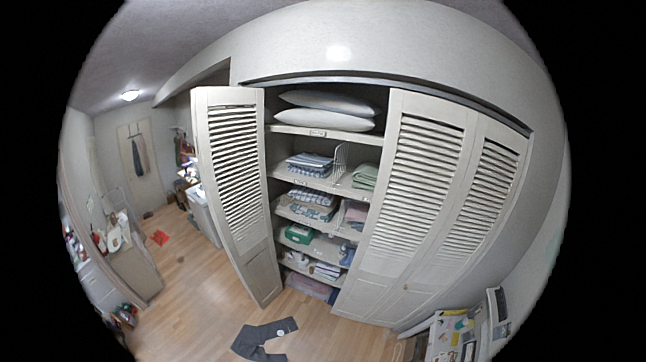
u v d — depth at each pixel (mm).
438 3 186
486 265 406
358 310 1045
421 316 728
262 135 818
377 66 433
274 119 1091
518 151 248
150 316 531
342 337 982
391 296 811
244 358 639
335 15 397
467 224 474
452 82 329
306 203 1117
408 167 553
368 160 1179
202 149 543
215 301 1181
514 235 285
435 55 319
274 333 992
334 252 1226
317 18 428
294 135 1385
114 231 684
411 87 433
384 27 353
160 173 2429
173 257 1529
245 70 659
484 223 422
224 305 1171
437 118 428
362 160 1200
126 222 950
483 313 308
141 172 1912
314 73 582
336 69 497
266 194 968
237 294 1354
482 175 396
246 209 859
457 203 476
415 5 246
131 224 1225
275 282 1349
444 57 304
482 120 329
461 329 352
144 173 2044
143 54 366
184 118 2293
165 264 1358
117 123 1172
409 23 303
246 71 658
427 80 379
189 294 1127
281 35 515
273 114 1066
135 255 754
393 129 519
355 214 980
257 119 755
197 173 1810
